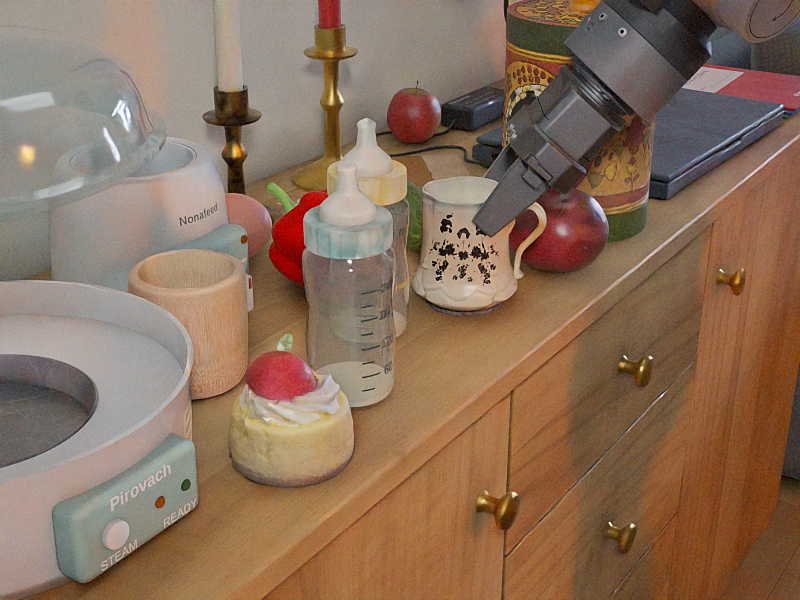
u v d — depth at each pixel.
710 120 1.341
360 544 0.756
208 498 0.706
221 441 0.764
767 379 1.588
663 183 1.170
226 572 0.642
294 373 0.719
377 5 1.346
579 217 0.977
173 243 0.863
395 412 0.798
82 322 0.787
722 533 1.580
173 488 0.647
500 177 0.953
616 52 0.848
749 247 1.359
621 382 1.101
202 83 1.135
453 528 0.868
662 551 1.354
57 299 0.794
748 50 2.146
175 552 0.658
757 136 1.352
